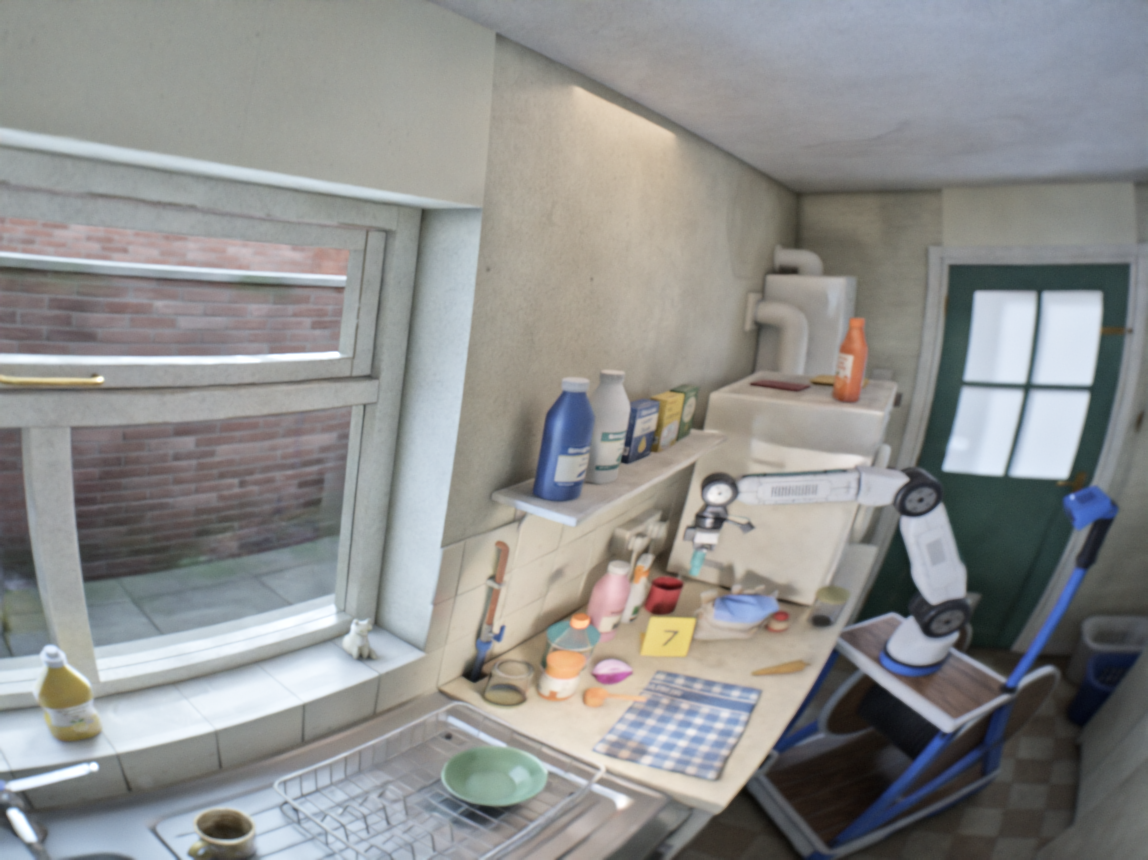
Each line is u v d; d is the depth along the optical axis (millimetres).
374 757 592
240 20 663
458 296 928
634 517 1293
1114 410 1155
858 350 1186
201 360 782
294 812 428
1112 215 1331
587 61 1070
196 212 775
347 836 362
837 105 1124
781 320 1746
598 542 1179
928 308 1854
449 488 862
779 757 810
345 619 863
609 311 1181
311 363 882
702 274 1534
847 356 1205
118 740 447
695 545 963
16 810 241
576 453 894
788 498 942
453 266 947
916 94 965
